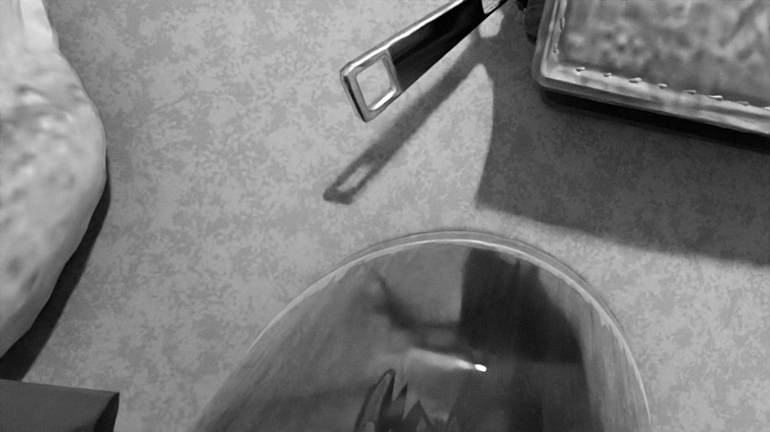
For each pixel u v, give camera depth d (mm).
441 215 98
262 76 97
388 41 82
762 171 107
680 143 105
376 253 87
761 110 82
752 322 103
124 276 91
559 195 101
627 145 104
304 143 97
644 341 100
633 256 102
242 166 95
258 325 92
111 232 91
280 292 93
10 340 82
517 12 104
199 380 90
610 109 101
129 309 90
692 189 105
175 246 92
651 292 101
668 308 101
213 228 93
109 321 90
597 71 81
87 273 90
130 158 93
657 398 99
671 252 103
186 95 95
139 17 96
